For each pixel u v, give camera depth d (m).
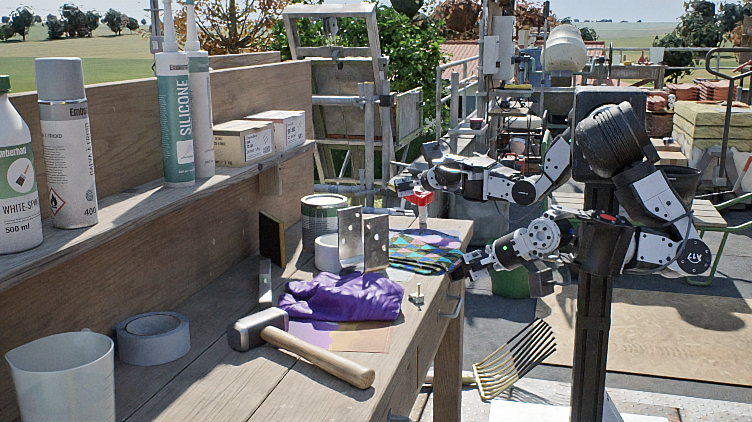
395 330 1.223
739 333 3.240
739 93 9.567
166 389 1.026
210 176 1.254
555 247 1.116
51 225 0.943
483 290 3.817
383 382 1.043
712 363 2.951
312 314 1.262
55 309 1.010
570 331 3.271
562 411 1.690
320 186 4.106
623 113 1.138
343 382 1.044
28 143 0.823
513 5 6.019
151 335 1.099
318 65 4.491
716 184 5.195
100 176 1.090
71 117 0.894
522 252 1.147
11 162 0.801
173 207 1.080
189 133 1.163
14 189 0.809
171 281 1.307
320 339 1.187
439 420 1.973
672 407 2.628
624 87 1.315
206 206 1.419
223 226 1.495
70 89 0.888
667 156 5.680
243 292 1.404
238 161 1.330
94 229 0.923
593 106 1.268
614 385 2.794
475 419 2.554
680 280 3.952
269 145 1.433
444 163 1.685
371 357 1.123
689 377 2.834
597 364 1.415
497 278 3.713
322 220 1.619
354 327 1.235
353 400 0.993
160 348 1.096
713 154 5.218
